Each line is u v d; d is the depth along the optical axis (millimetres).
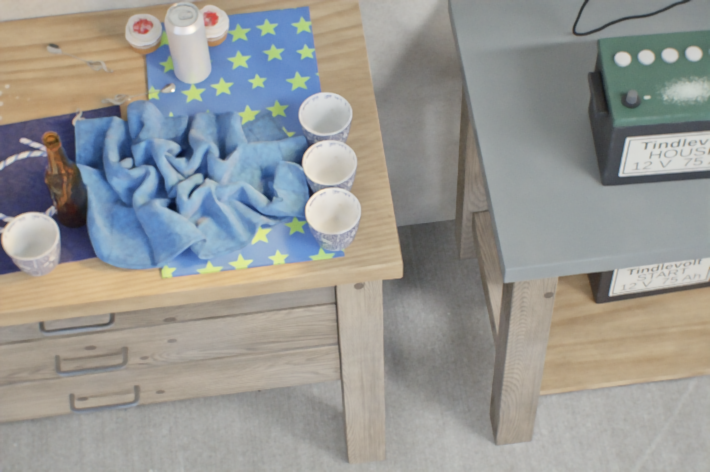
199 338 2866
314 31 2905
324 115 2771
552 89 2897
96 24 2926
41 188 2730
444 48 3169
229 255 2649
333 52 2878
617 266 2734
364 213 2692
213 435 3426
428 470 3371
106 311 2645
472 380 3482
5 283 2635
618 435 3404
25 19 2936
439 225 3698
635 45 2691
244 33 2901
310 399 3466
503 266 2710
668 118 2616
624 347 3268
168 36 2747
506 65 2929
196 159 2696
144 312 2765
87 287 2627
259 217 2659
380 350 2967
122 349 2856
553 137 2840
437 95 3296
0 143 2782
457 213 3576
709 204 2757
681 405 3438
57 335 2793
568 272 2730
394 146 3429
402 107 3315
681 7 2991
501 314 3038
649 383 3468
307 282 2648
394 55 3167
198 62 2790
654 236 2725
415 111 3333
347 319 2852
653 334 3282
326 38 2896
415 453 3393
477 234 3446
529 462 3376
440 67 3218
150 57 2876
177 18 2724
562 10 2995
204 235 2651
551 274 2728
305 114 2740
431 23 3099
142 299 2627
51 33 2916
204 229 2654
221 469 3384
